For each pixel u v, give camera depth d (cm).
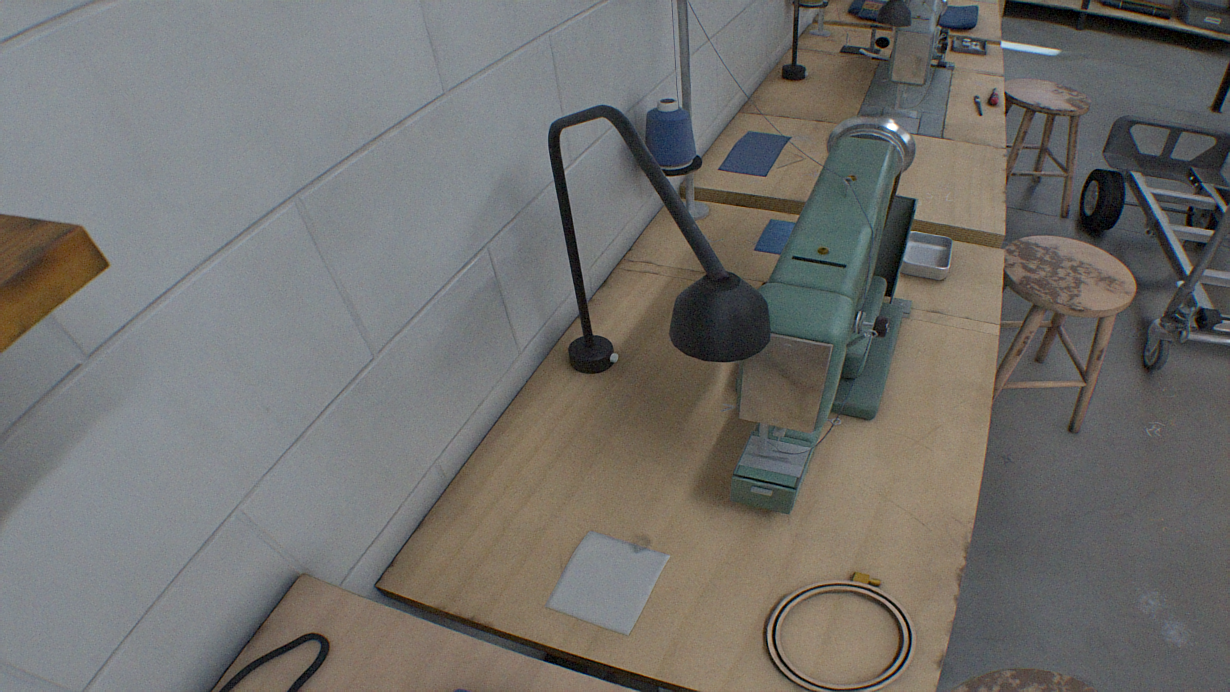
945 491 78.0
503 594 73.2
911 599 68.7
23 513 36.2
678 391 92.7
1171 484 154.0
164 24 35.5
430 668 54.1
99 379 39.6
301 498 60.7
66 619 40.0
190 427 47.4
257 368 52.1
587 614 70.8
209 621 52.9
